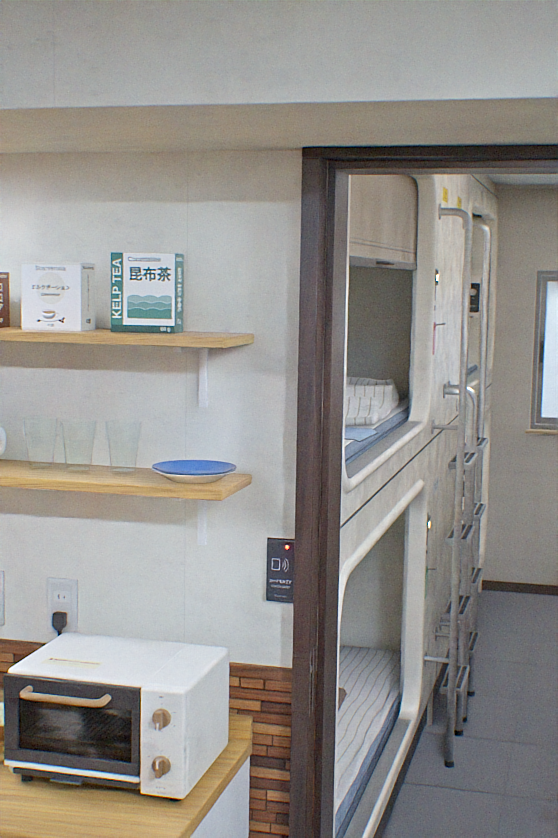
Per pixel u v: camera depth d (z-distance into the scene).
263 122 1.877
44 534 2.503
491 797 4.144
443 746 4.591
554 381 6.790
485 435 6.651
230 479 2.301
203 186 2.328
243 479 2.313
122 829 2.010
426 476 4.196
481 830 3.893
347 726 3.896
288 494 2.357
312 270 2.228
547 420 6.816
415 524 4.146
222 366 2.361
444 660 4.357
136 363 2.406
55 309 2.291
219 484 2.244
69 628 2.505
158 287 2.236
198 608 2.434
